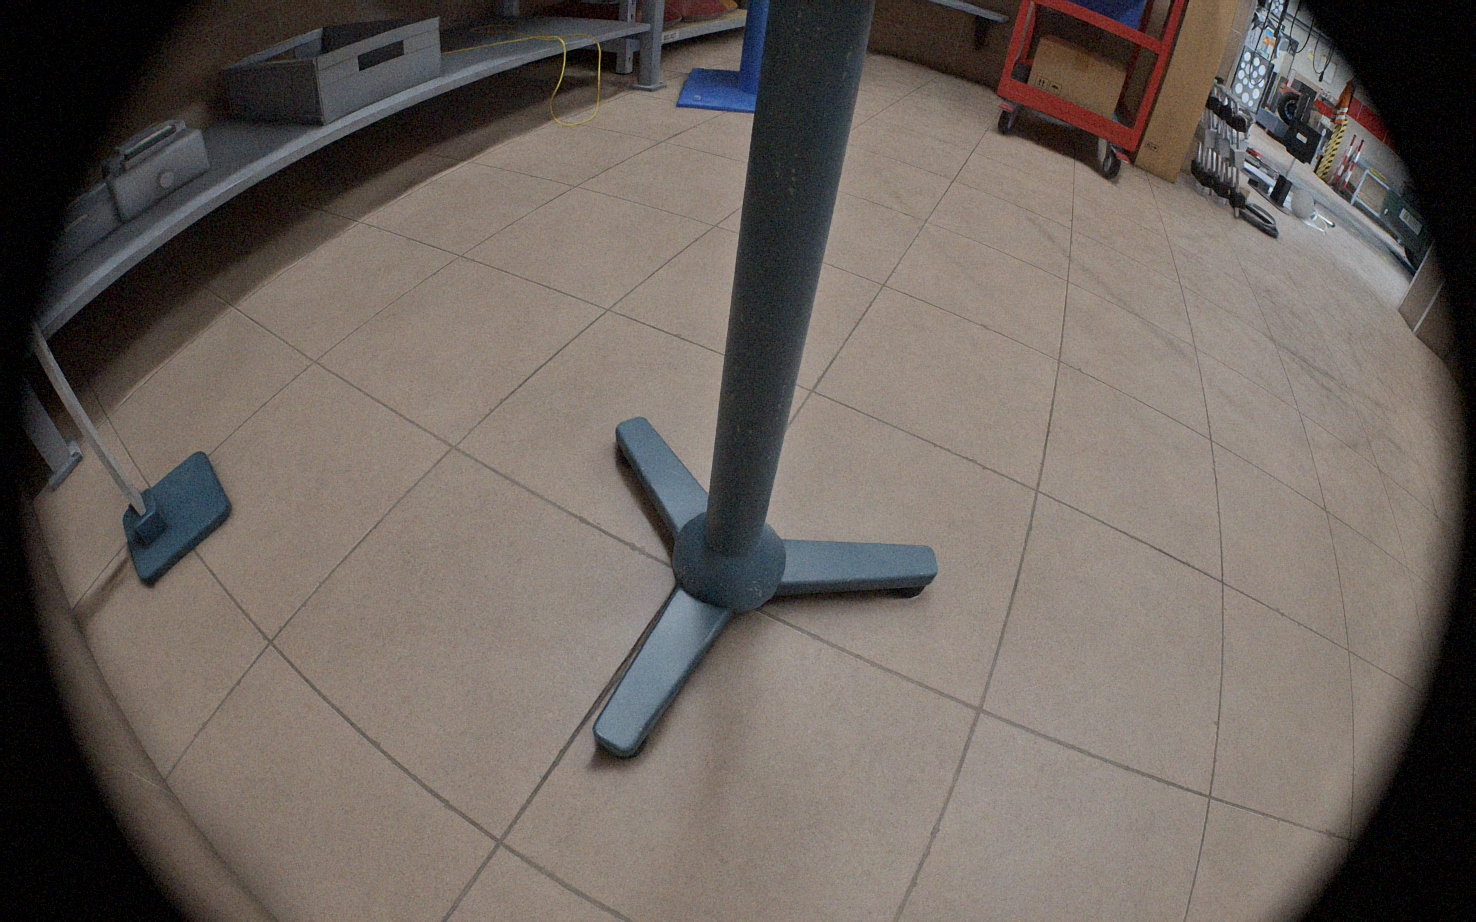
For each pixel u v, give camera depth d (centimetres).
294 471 62.2
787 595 60.2
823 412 77.3
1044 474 74.7
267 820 37.2
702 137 135.7
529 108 145.7
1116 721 52.9
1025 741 51.5
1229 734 51.4
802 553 58.7
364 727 45.5
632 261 95.6
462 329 81.3
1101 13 153.2
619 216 105.4
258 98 87.9
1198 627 60.9
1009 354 90.8
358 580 54.9
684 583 54.6
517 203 106.8
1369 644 59.4
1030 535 68.0
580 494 65.4
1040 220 129.7
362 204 105.7
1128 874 41.9
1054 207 137.7
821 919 40.2
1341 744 48.9
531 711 49.5
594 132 133.9
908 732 51.8
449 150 124.5
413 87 99.0
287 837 36.8
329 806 39.9
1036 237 122.4
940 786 48.4
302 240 96.1
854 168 132.2
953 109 187.2
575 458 68.5
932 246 110.7
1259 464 82.8
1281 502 77.4
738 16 211.8
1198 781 47.9
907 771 49.3
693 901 40.5
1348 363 121.6
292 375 72.4
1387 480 87.8
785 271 32.7
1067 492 73.1
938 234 114.7
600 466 68.1
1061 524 69.5
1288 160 470.7
